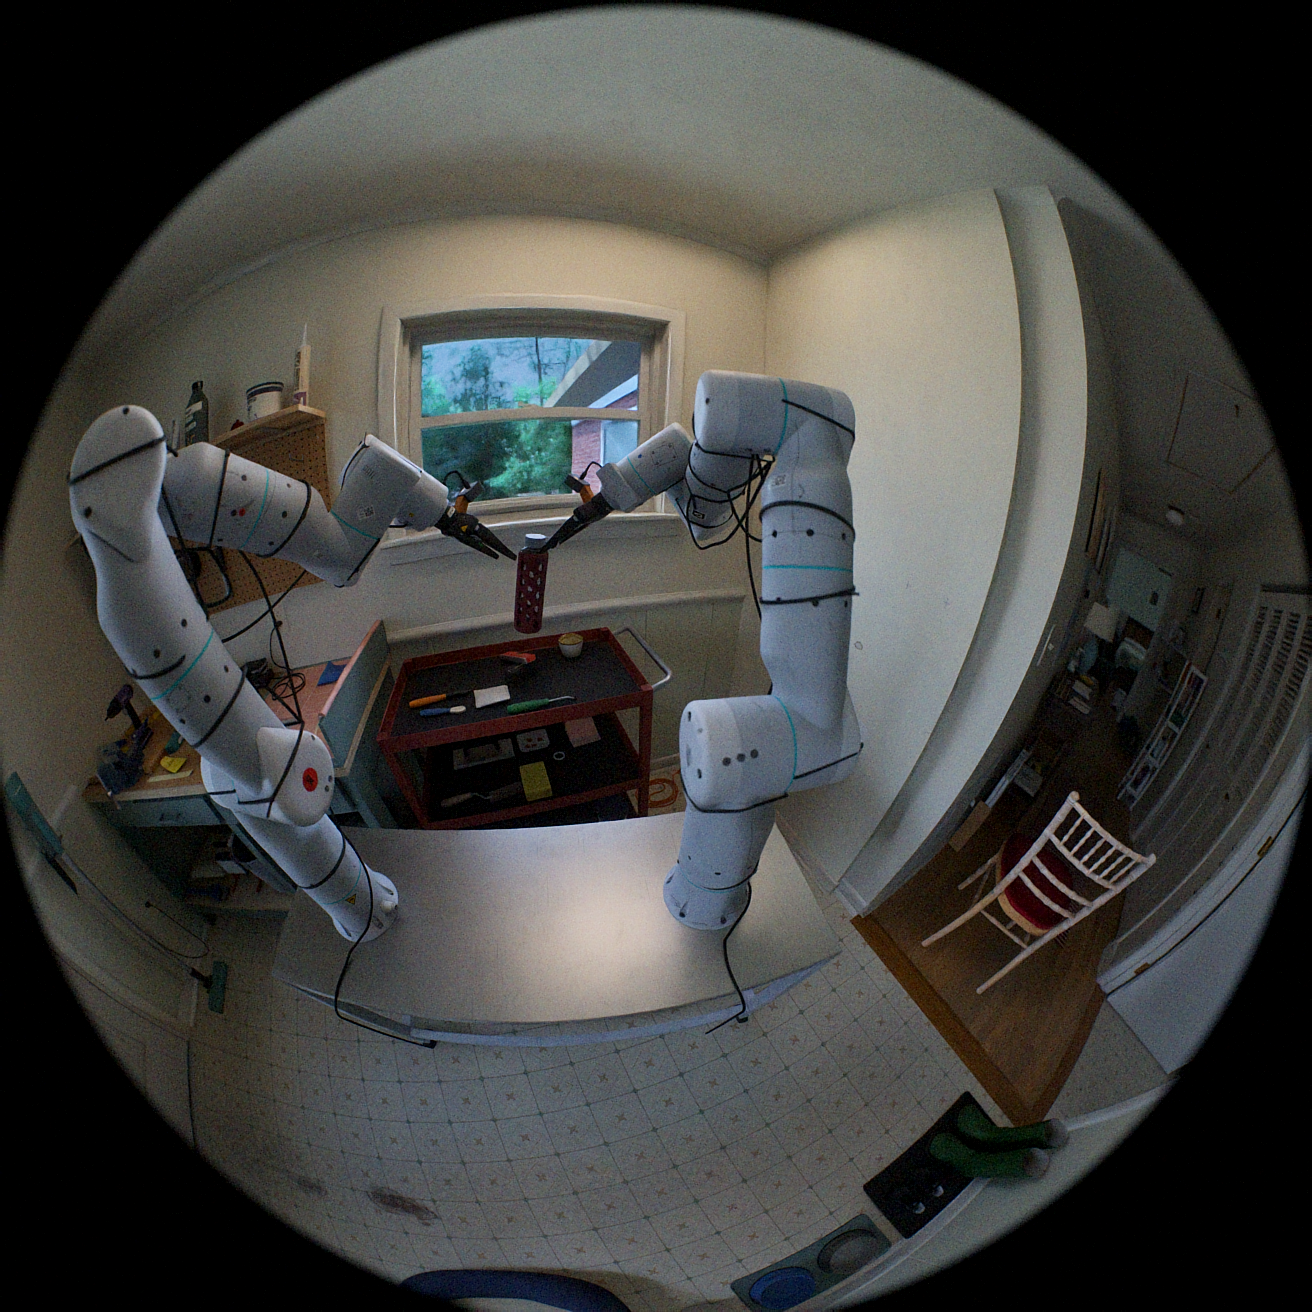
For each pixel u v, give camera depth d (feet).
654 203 1.801
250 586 2.417
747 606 5.180
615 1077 2.220
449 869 1.946
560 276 2.328
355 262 1.314
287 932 1.186
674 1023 2.392
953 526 2.222
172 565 0.407
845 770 1.270
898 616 2.945
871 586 3.174
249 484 0.671
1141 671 5.860
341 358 1.906
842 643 1.173
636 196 1.678
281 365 1.569
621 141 0.853
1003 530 1.821
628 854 2.205
